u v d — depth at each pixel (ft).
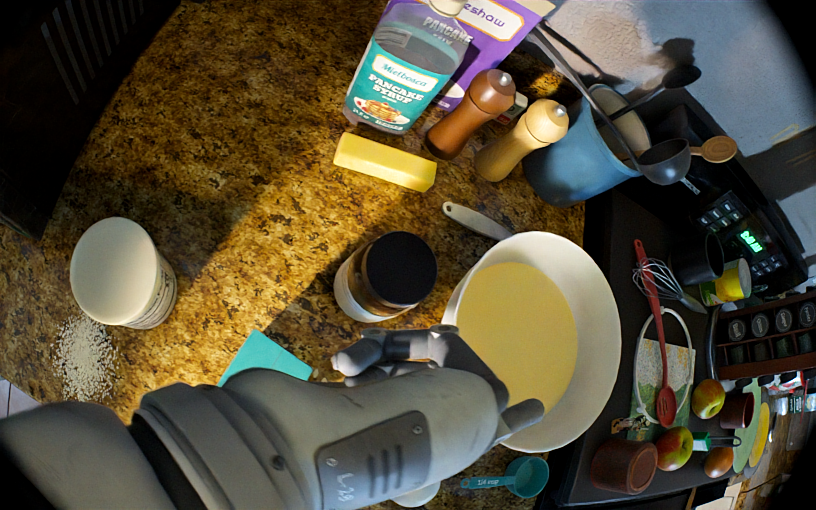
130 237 0.973
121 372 1.159
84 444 0.200
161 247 1.312
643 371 1.722
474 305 1.521
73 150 1.141
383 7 1.589
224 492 0.242
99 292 0.907
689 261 1.778
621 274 1.807
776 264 2.024
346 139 1.535
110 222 0.953
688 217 1.952
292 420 0.352
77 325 1.125
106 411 0.247
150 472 0.220
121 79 1.304
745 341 1.746
